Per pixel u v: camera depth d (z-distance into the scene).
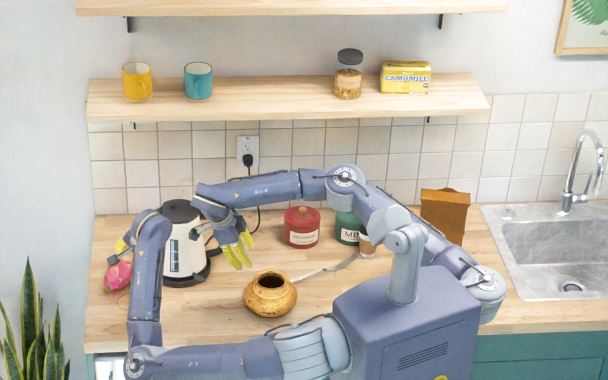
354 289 2.348
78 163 3.216
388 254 3.215
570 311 3.030
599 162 3.119
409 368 2.318
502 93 3.241
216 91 3.019
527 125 3.309
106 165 3.220
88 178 3.251
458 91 3.078
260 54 3.072
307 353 2.255
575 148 3.296
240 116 2.930
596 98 3.279
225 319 2.937
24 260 3.402
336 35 3.064
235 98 2.990
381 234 2.254
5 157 3.176
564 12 3.082
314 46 3.077
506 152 3.359
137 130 3.161
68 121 3.129
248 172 3.194
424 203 3.111
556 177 3.439
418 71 3.010
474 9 2.822
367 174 3.347
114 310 2.950
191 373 2.413
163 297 3.005
